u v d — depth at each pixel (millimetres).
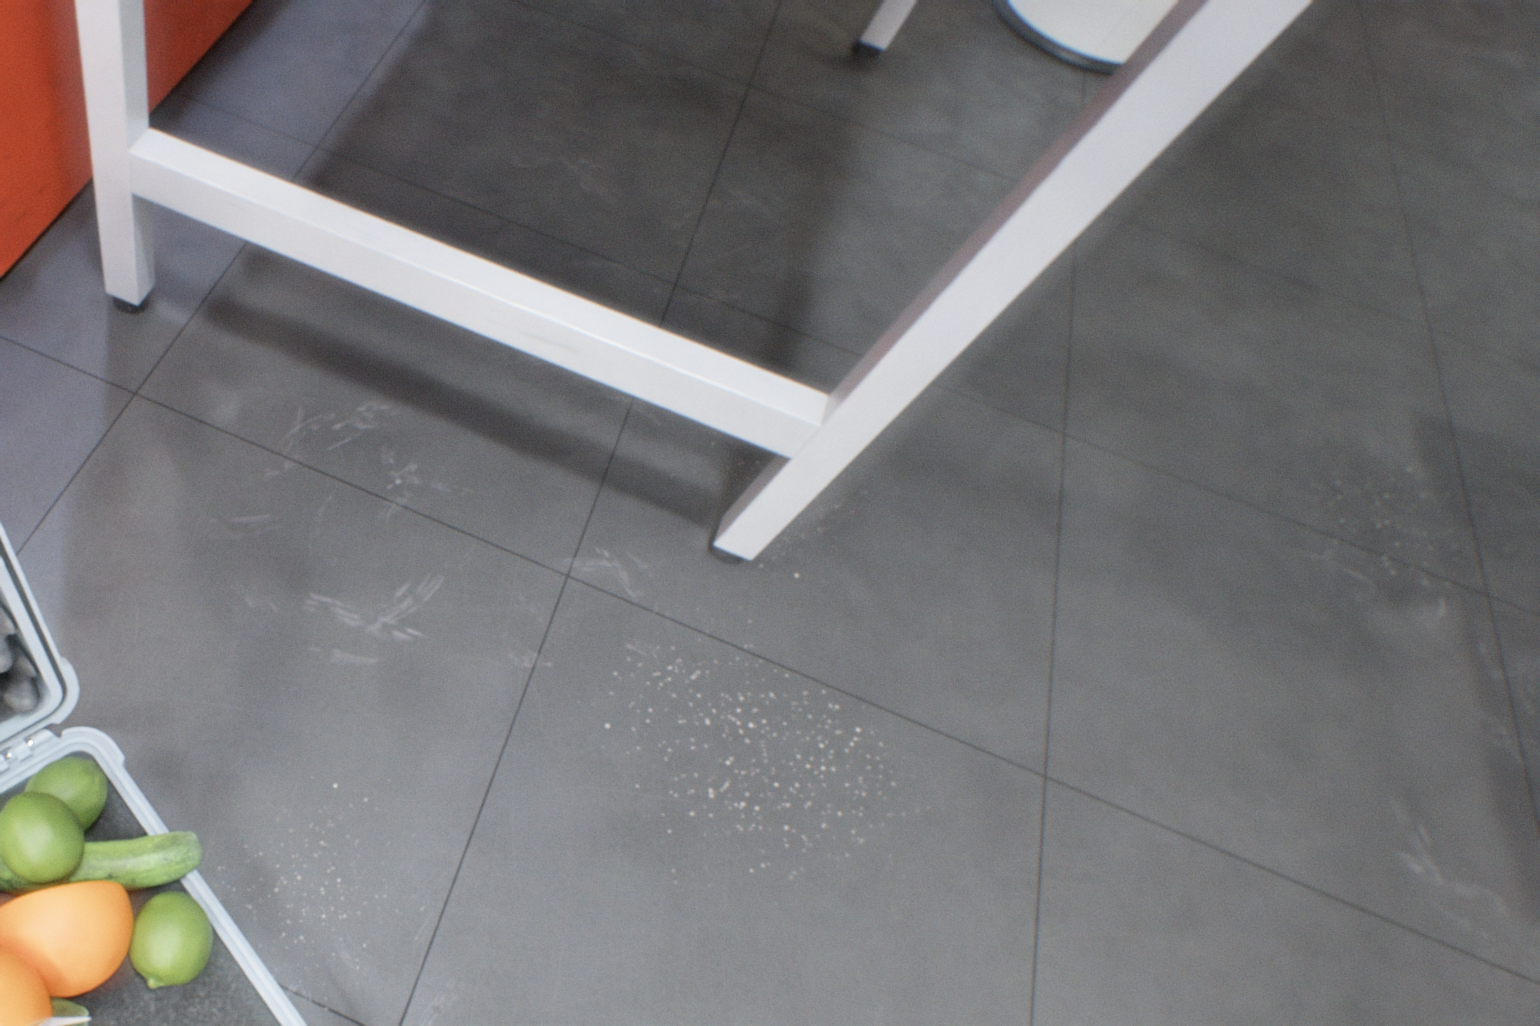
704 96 1526
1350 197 1590
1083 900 945
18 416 1085
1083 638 1098
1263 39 557
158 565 1013
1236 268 1463
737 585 1081
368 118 1407
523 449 1142
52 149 1151
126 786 725
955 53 1669
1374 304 1458
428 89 1456
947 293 748
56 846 607
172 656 965
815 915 909
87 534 1021
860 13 1698
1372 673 1119
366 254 951
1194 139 1622
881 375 827
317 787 916
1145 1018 896
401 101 1435
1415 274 1506
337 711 956
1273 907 964
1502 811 1048
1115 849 976
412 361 1189
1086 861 966
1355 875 991
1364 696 1102
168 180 979
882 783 983
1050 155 670
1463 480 1293
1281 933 951
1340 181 1609
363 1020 822
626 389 952
